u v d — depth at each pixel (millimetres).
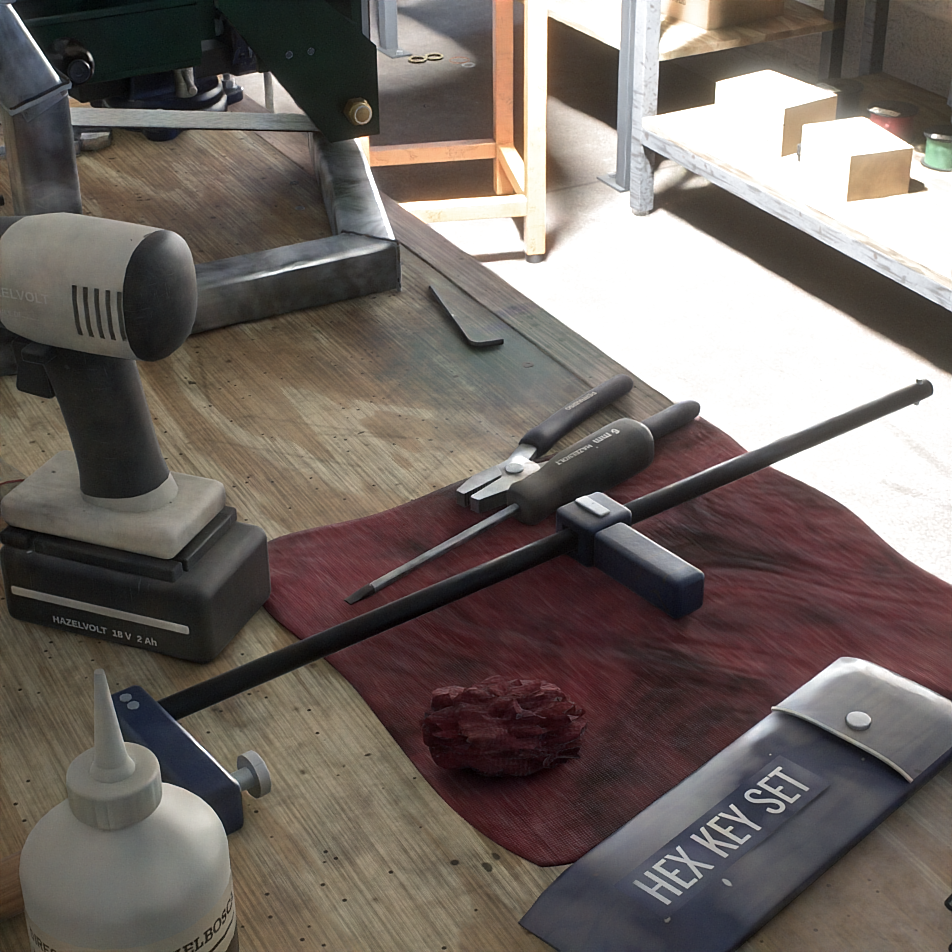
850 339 3367
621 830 811
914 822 836
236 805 825
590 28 4079
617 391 1192
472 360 1256
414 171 4154
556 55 4911
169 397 1212
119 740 603
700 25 4061
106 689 594
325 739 894
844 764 845
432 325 1305
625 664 944
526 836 828
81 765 613
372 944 772
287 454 1143
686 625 974
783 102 3552
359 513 1080
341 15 1467
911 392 1164
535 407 1194
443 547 1027
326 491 1103
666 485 1103
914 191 3408
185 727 903
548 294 3556
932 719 869
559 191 4035
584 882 780
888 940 771
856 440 3032
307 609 990
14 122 1164
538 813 842
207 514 953
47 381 932
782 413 3117
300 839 830
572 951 762
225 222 1480
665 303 3514
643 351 3332
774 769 841
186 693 894
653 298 3534
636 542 998
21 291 881
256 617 986
